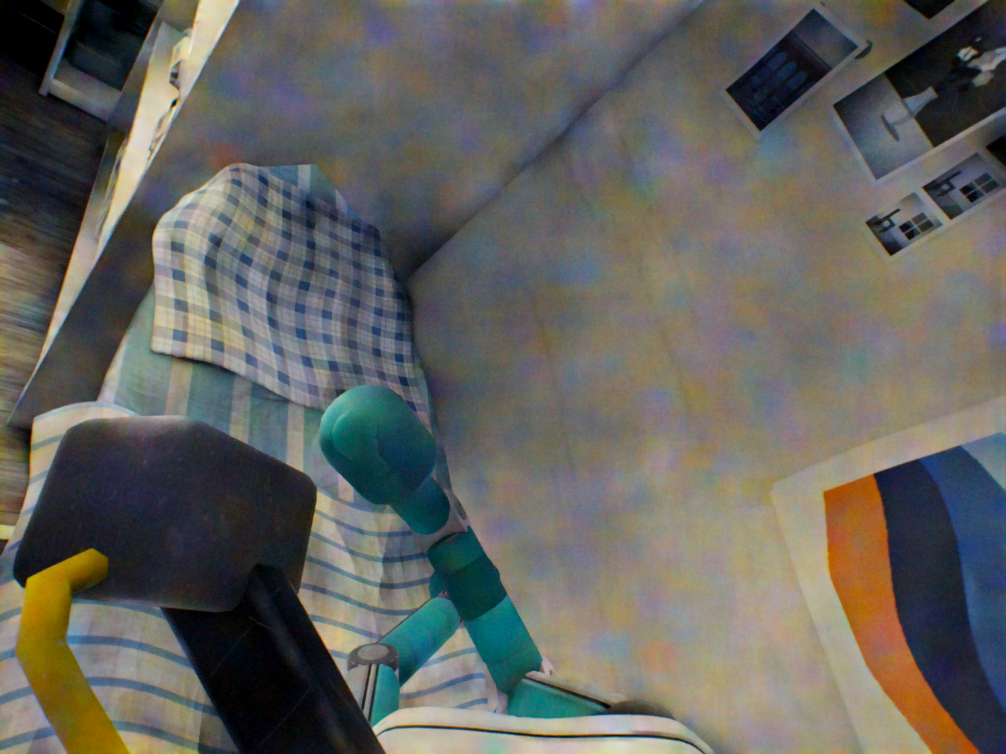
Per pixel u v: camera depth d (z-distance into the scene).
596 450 0.609
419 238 0.910
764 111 0.573
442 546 0.160
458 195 0.853
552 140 0.800
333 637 0.467
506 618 0.159
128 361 0.459
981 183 0.427
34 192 1.410
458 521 0.161
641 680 0.506
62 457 0.062
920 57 0.482
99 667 0.357
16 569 0.058
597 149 0.736
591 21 0.677
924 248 0.443
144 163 1.131
